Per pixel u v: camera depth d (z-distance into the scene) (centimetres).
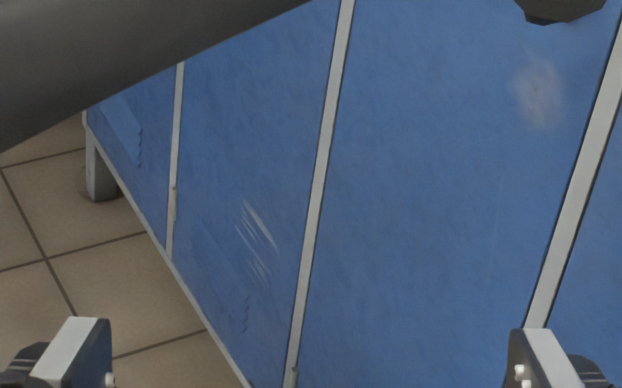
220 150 136.1
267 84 122.8
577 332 90.1
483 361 101.4
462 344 103.5
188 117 141.8
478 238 98.0
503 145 92.5
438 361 107.3
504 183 93.5
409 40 99.9
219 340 149.8
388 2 101.2
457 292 102.3
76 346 19.9
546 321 93.2
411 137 102.8
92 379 20.1
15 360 20.2
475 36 92.4
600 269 86.4
